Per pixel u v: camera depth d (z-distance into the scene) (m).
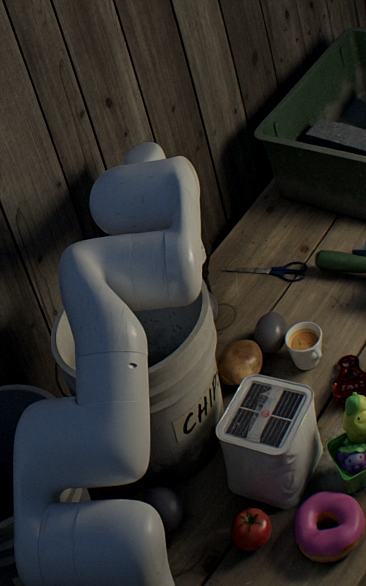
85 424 0.893
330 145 1.658
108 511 0.867
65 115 1.451
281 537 1.107
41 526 0.887
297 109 1.731
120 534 0.841
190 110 1.667
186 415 1.203
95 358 0.913
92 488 1.328
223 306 1.540
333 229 1.572
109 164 1.538
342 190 1.550
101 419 0.888
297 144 1.572
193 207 1.024
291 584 1.040
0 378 1.444
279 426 1.130
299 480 1.125
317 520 1.080
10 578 1.087
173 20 1.598
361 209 1.536
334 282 1.460
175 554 1.163
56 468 0.901
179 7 1.603
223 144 1.753
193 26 1.638
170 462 1.238
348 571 1.014
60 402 0.934
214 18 1.679
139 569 0.829
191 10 1.628
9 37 1.350
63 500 1.067
